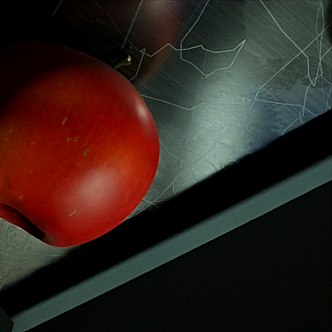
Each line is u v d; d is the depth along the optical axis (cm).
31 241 38.1
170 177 33.8
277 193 32.1
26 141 24.8
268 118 30.8
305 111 30.3
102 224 26.4
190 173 33.5
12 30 28.5
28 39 28.8
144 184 26.9
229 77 29.4
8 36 28.7
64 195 25.1
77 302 39.6
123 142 25.7
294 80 29.2
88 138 25.2
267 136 31.5
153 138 26.9
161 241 35.3
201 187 34.1
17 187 25.0
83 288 38.5
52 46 26.5
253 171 33.1
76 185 25.1
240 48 28.3
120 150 25.6
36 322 41.4
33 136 24.8
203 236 34.6
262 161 32.6
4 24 28.3
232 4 26.9
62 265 39.4
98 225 26.3
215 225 34.0
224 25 27.6
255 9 27.0
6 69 25.6
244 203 32.8
